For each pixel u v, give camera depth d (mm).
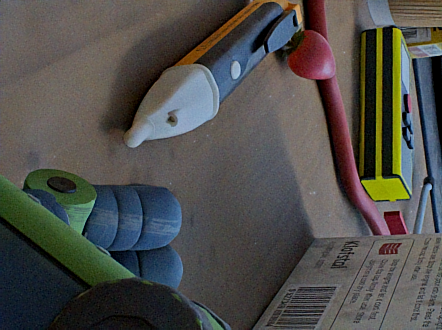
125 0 275
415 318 344
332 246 445
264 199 389
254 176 378
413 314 348
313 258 432
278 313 372
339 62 545
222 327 106
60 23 238
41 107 226
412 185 773
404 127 577
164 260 187
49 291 97
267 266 386
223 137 347
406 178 578
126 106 271
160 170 290
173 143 302
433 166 877
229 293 341
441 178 928
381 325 343
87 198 162
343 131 503
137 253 186
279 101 421
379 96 580
